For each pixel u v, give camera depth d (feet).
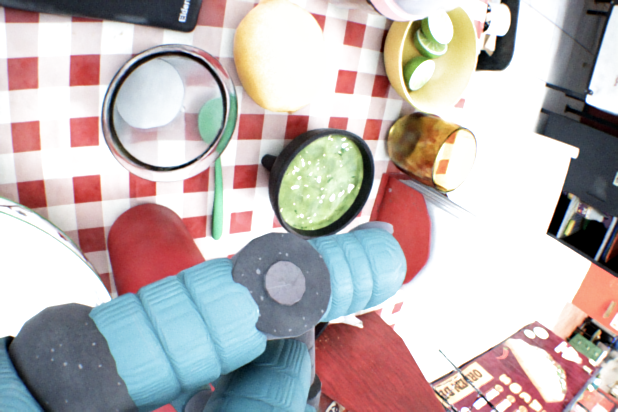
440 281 1.453
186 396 0.353
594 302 14.195
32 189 0.892
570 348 11.667
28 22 0.708
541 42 5.746
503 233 2.469
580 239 6.904
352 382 1.523
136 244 0.922
